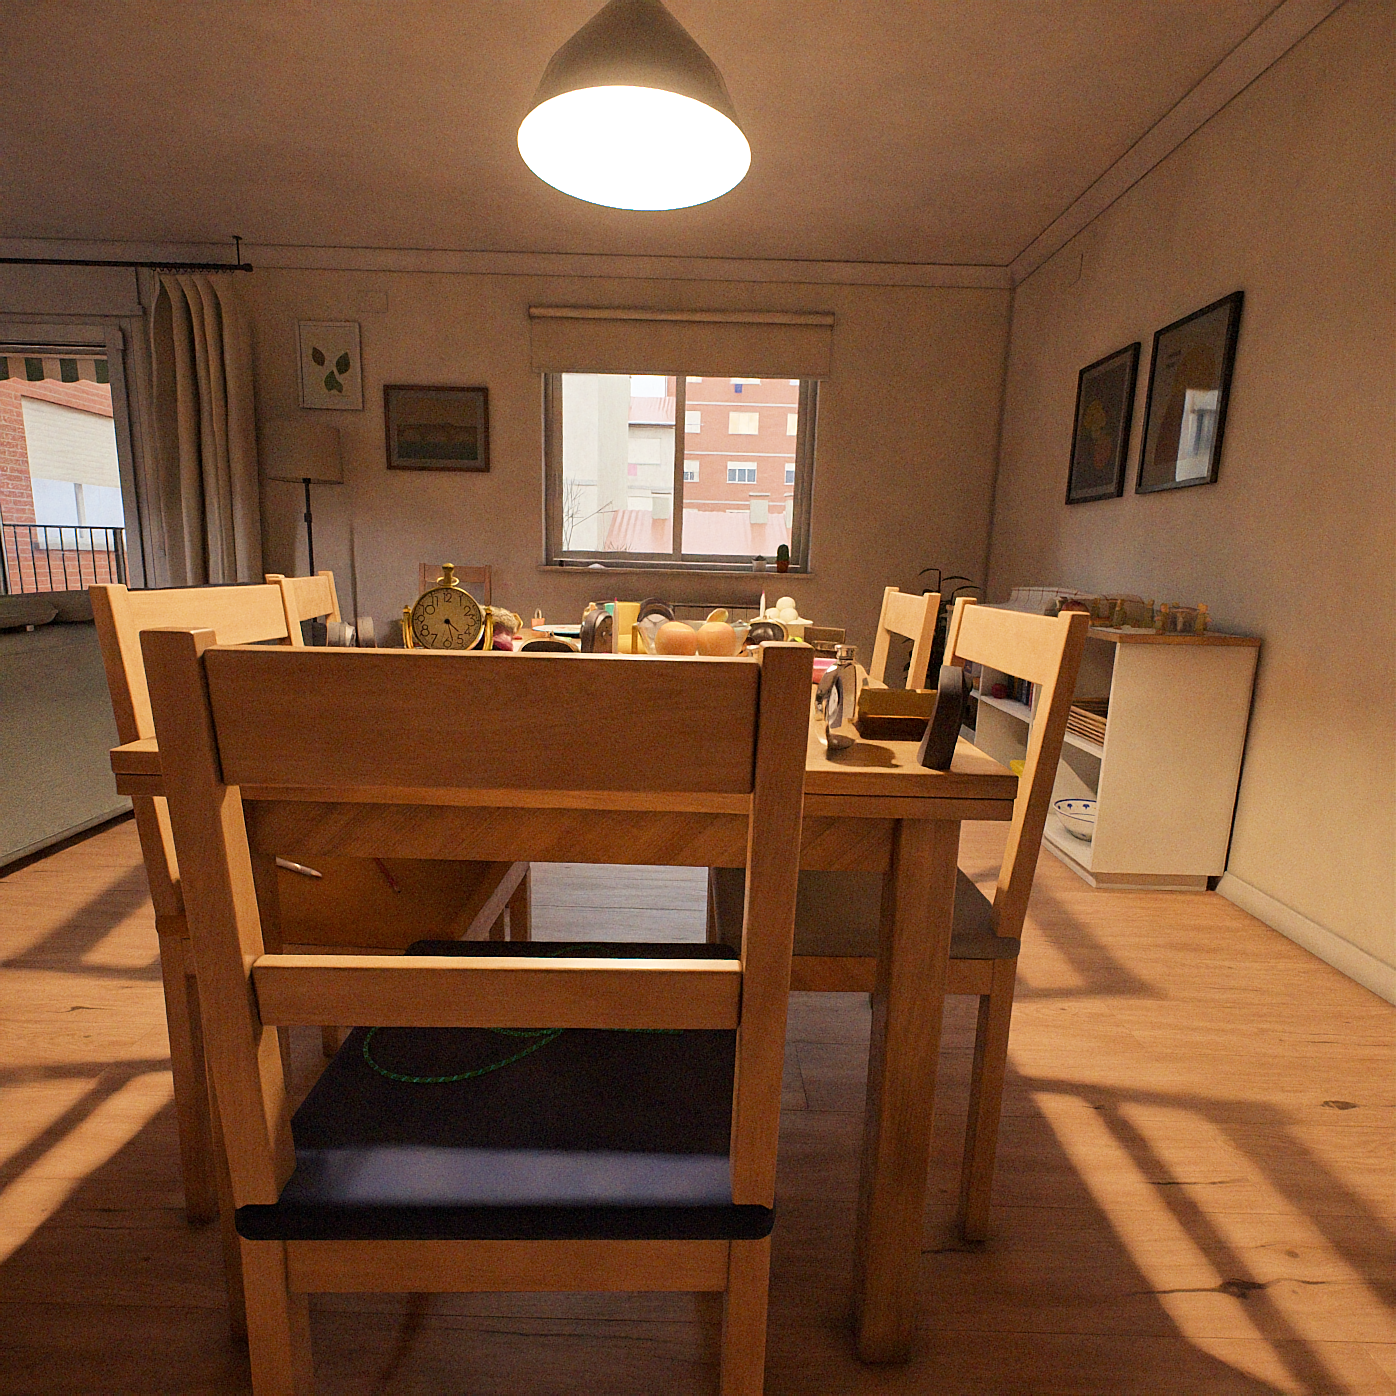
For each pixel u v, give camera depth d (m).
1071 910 2.159
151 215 3.609
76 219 3.677
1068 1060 1.495
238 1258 0.893
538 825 0.819
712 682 0.467
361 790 0.754
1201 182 2.499
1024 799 0.980
